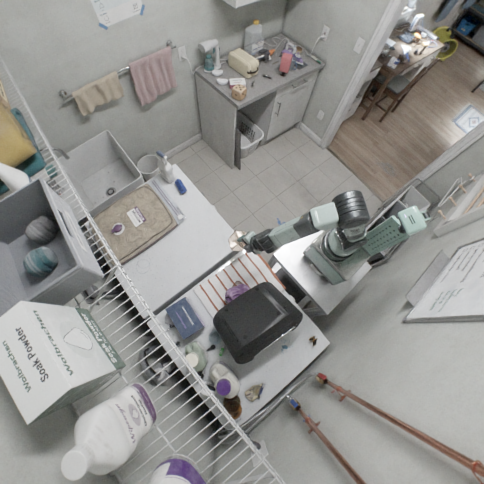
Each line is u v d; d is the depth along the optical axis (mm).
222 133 2295
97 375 435
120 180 1934
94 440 329
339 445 579
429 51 2546
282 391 1171
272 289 1112
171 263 1292
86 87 1424
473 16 3886
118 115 1827
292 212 2520
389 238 995
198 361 945
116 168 1972
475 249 870
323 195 2610
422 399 513
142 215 1315
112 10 1229
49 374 354
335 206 717
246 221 2462
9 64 1108
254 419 997
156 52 1552
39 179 568
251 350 967
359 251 1175
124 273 680
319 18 1821
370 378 741
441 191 1928
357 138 2928
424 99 3314
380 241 1053
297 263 1389
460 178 1657
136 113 1928
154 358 1296
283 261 1389
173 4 1413
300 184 2640
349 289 1351
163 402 998
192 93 2151
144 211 1326
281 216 2499
